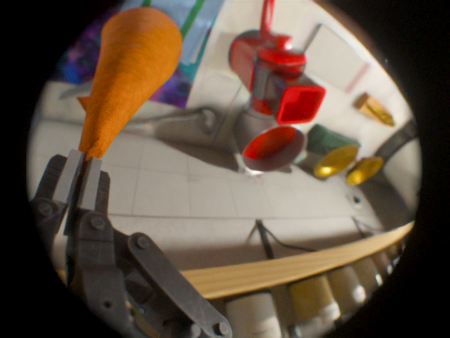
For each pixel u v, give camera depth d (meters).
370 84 0.578
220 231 0.484
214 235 0.468
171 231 0.428
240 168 0.693
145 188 0.466
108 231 0.061
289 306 0.412
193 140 0.647
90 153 0.082
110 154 0.487
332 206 0.793
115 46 0.149
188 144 0.658
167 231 0.423
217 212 0.512
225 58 0.446
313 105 0.287
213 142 0.674
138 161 0.514
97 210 0.069
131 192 0.441
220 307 0.356
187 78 0.469
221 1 0.340
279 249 0.523
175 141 0.635
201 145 0.674
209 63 0.449
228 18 0.373
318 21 0.398
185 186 0.526
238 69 0.403
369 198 1.053
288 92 0.250
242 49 0.369
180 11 0.342
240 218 0.538
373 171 0.777
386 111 0.649
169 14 0.342
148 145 0.572
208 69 0.462
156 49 0.171
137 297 0.066
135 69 0.135
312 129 0.706
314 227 0.655
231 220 0.523
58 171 0.066
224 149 0.714
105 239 0.058
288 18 0.388
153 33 0.184
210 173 0.605
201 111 0.553
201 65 0.450
